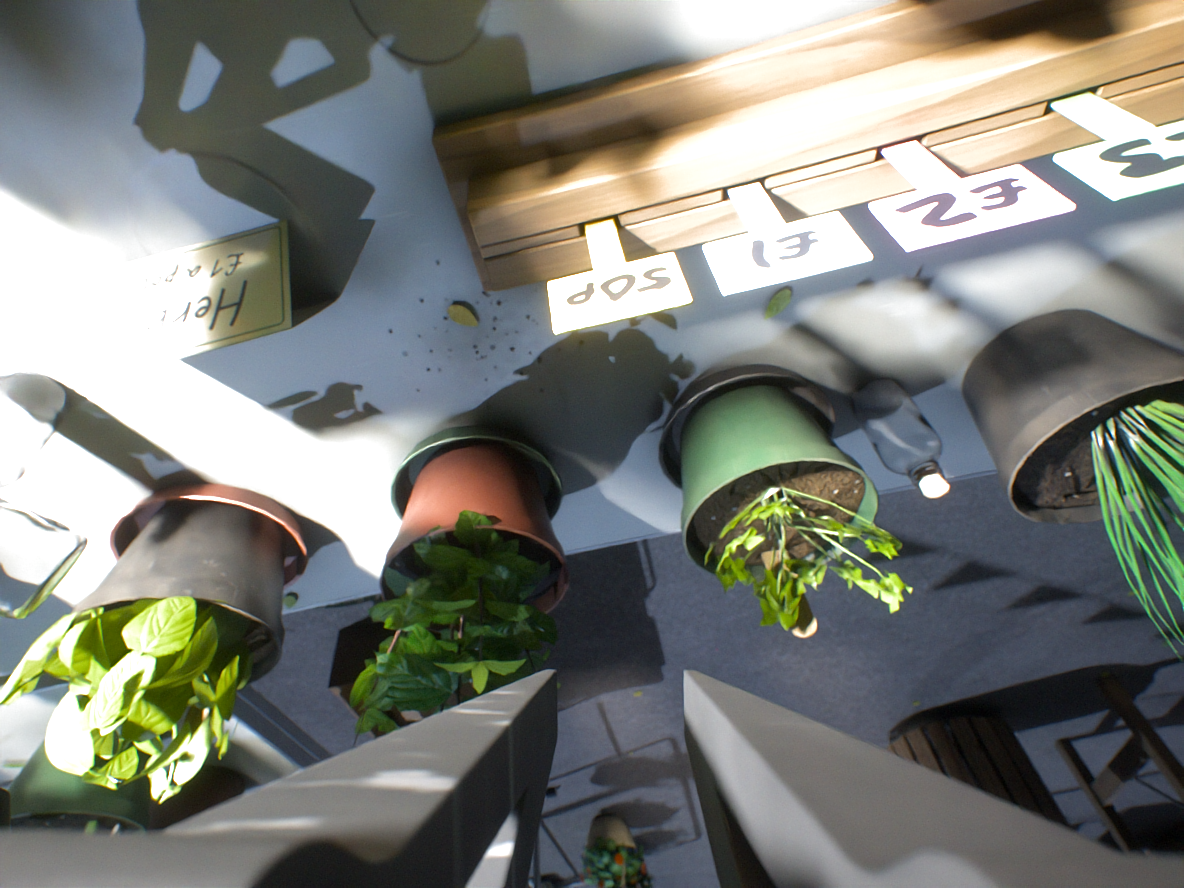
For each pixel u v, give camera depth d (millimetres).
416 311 449
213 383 474
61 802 669
